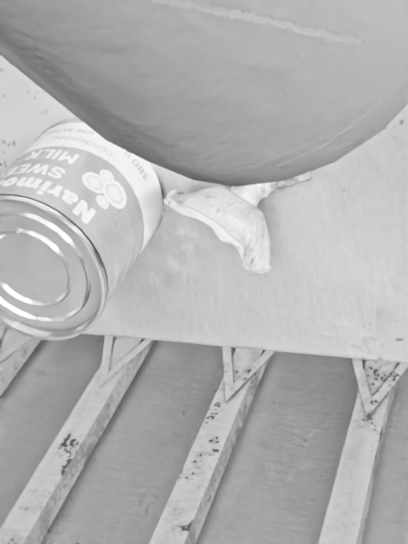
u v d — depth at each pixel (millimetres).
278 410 692
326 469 636
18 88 445
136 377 749
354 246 437
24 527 599
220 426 652
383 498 608
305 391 706
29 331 426
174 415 704
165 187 451
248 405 688
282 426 677
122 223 409
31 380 766
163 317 503
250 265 414
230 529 604
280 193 432
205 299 485
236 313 484
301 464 643
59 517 634
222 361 750
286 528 598
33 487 628
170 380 740
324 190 424
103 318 517
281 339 485
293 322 476
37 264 403
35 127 455
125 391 726
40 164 406
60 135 429
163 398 722
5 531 599
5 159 473
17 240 398
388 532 584
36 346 805
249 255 408
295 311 471
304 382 715
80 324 416
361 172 413
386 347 466
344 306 459
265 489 628
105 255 394
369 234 430
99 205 399
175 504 597
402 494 608
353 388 701
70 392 745
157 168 444
